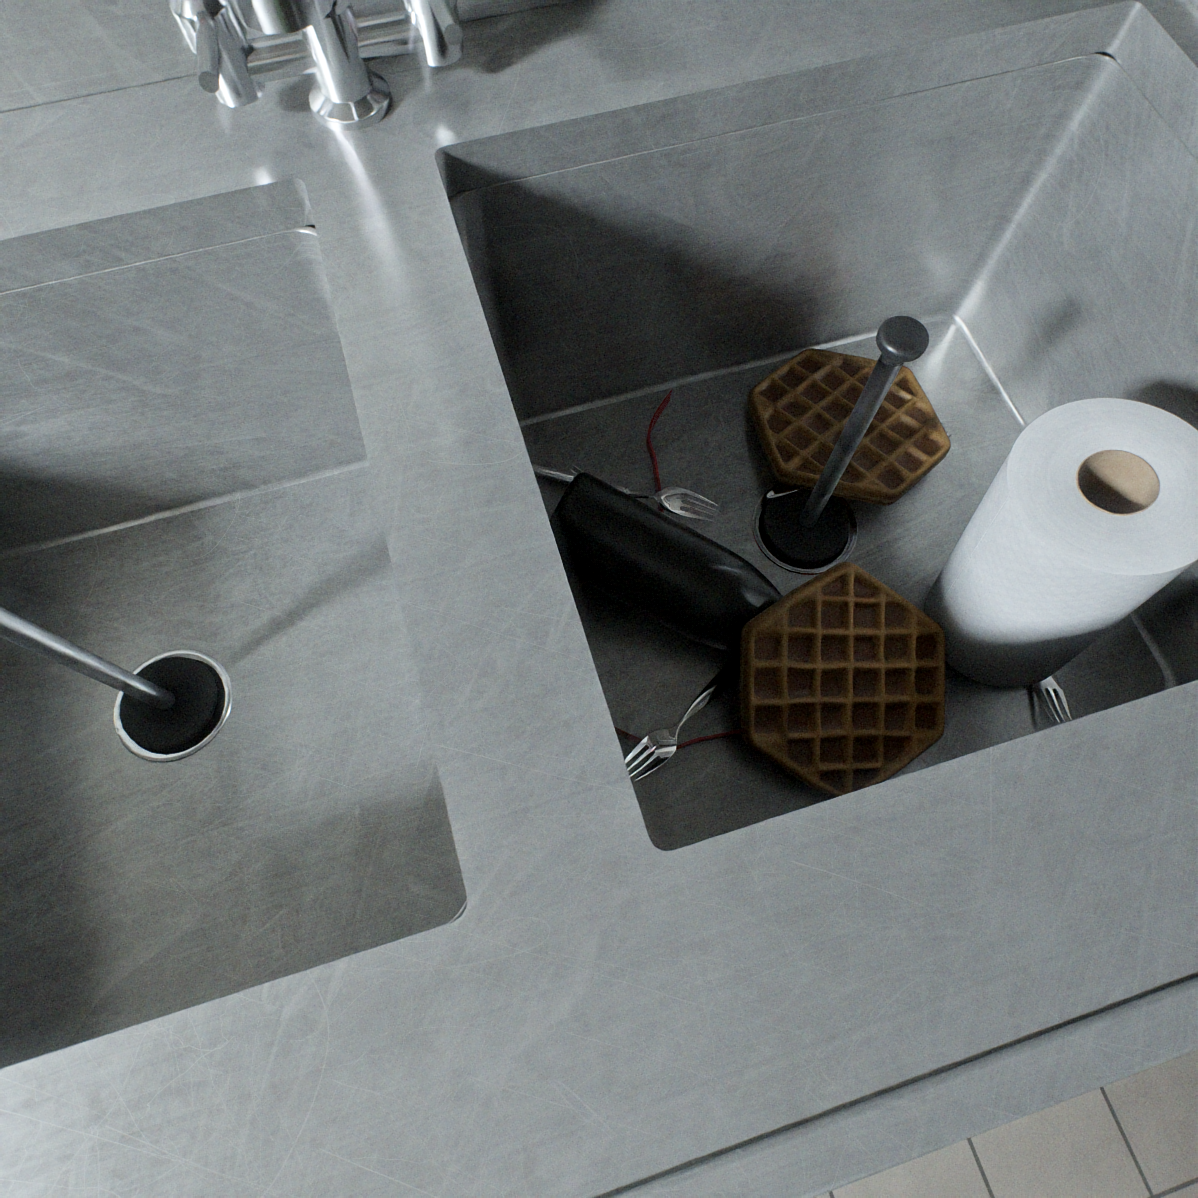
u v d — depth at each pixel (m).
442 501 0.391
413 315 0.434
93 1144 0.290
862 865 0.328
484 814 0.335
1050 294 0.685
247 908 0.600
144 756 0.641
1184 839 0.332
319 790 0.633
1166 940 0.317
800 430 0.726
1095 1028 0.300
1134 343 0.616
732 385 0.780
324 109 0.482
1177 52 0.521
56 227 0.457
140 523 0.721
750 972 0.312
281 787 0.633
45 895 0.603
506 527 0.385
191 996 0.577
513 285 0.602
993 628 0.573
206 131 0.487
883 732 0.621
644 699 0.661
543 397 0.741
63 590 0.697
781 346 0.781
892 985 0.311
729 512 0.727
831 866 0.327
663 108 0.504
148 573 0.703
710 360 0.767
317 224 0.458
